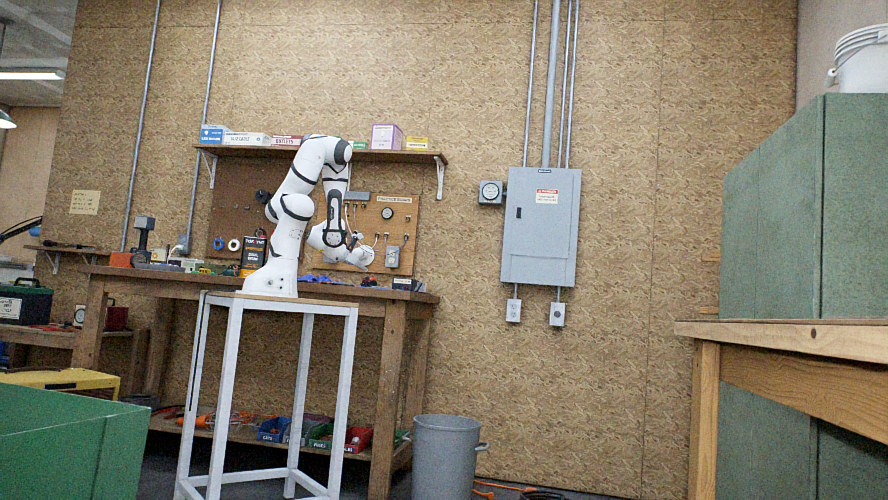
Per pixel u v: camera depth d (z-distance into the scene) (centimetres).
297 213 211.7
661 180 296.1
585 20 313.8
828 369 76.1
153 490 237.3
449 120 321.7
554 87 306.9
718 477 211.6
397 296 250.9
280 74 345.3
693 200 291.9
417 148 308.0
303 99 340.4
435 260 313.6
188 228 342.0
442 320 308.9
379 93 331.7
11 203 681.3
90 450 134.8
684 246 290.1
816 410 78.8
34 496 121.2
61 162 367.6
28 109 693.1
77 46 376.2
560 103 310.9
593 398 289.6
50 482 124.8
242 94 348.6
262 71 347.9
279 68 345.9
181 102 356.1
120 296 347.8
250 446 318.0
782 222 165.0
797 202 155.1
